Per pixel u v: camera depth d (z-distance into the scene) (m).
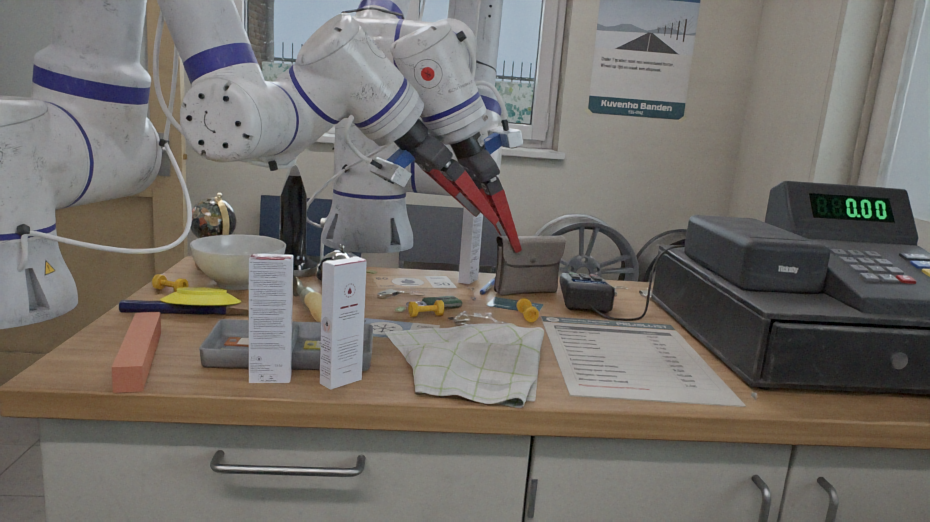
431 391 0.778
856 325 0.976
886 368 0.855
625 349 0.975
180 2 0.817
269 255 0.760
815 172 2.431
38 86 0.997
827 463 0.848
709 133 2.984
